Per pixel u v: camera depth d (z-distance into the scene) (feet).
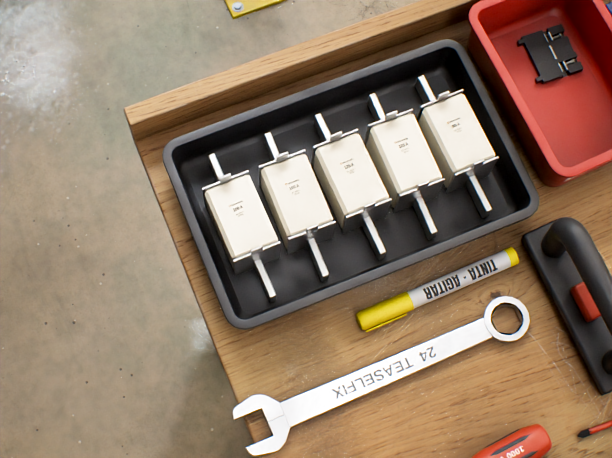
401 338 2.908
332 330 2.918
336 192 2.875
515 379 2.866
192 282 2.968
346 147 2.909
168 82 6.018
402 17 3.066
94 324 5.595
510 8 3.075
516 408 2.841
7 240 5.745
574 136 3.069
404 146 2.907
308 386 2.872
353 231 2.991
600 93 3.110
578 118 3.086
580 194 3.027
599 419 2.826
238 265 2.866
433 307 2.933
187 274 2.979
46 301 5.637
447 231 2.987
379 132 2.921
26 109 5.983
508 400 2.849
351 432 2.831
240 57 6.059
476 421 2.833
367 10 6.140
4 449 5.396
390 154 2.901
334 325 2.923
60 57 6.080
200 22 6.132
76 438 5.410
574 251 2.701
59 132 5.936
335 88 3.009
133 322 5.595
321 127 3.013
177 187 2.916
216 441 5.395
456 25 3.200
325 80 3.150
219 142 3.036
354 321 2.925
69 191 5.827
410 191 2.865
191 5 6.168
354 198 2.863
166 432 5.413
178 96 2.999
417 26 3.105
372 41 3.082
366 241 2.982
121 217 5.775
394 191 2.909
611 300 2.645
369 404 2.853
